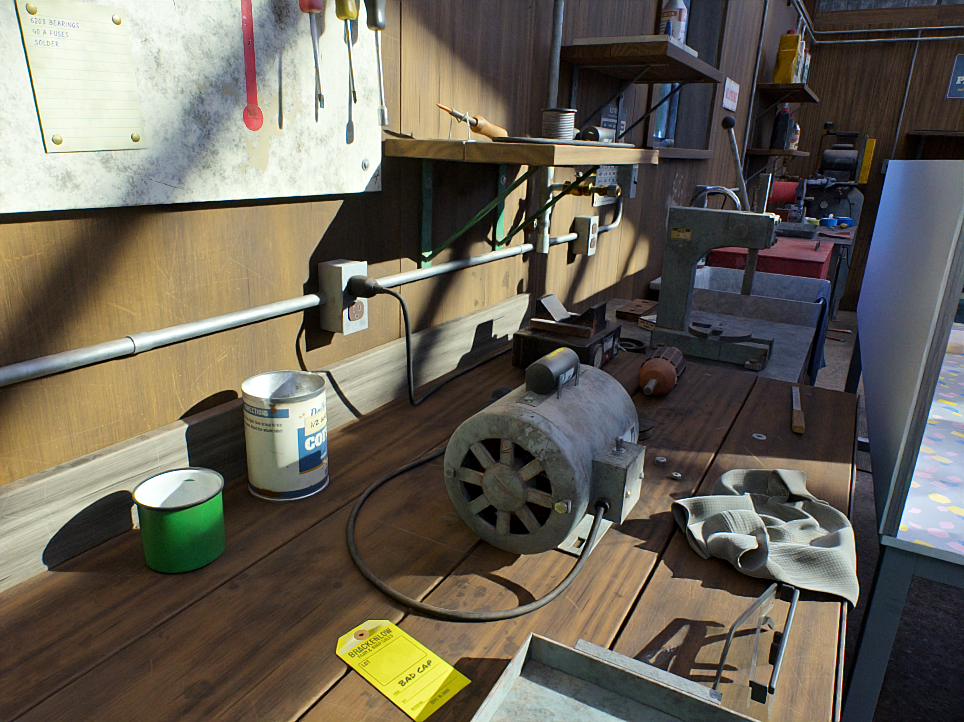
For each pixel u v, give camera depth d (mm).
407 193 1134
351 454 960
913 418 1018
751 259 1556
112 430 741
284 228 907
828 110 5865
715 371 1395
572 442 684
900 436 1053
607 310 2063
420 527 785
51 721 509
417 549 742
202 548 687
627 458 706
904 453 1036
